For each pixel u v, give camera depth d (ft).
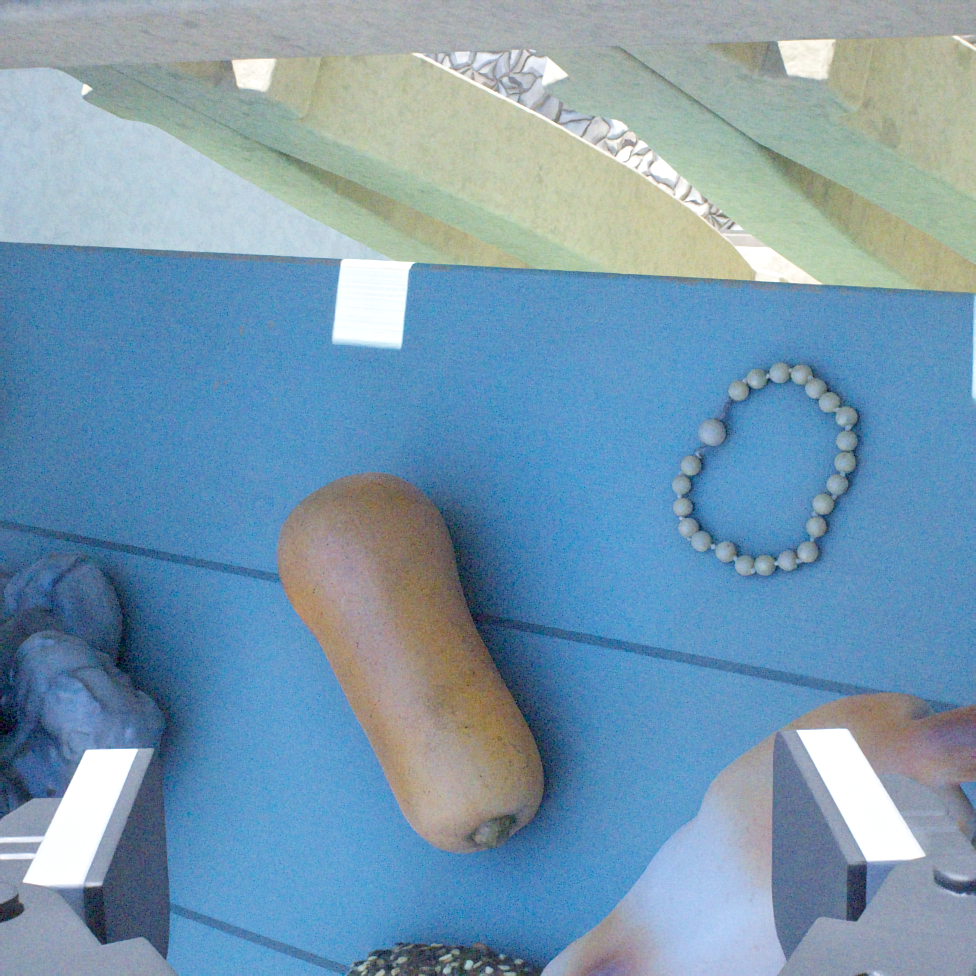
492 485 2.296
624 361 2.223
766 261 4.135
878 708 1.538
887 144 2.338
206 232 3.774
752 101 2.279
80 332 2.804
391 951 2.163
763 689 2.024
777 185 2.578
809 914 0.616
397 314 2.446
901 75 2.344
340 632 2.160
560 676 2.178
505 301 2.347
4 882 0.531
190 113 2.896
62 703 2.357
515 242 3.218
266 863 2.370
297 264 2.572
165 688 2.540
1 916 0.519
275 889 2.353
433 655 2.109
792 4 1.570
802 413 2.070
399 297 2.451
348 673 2.154
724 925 1.536
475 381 2.347
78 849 0.575
